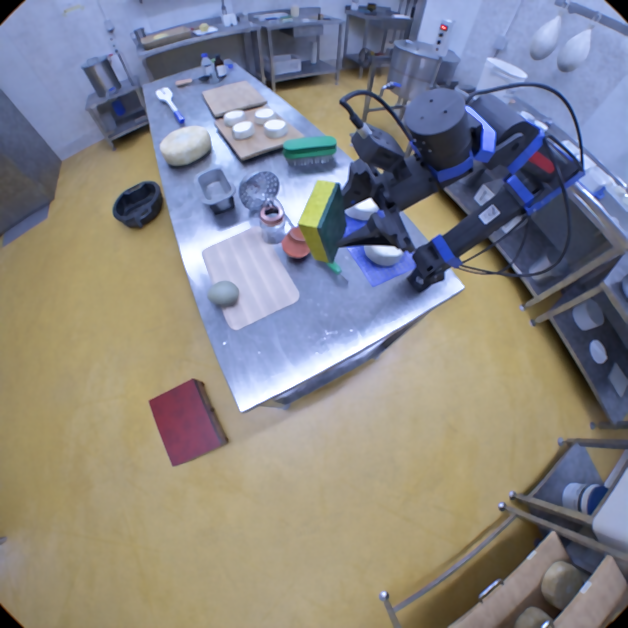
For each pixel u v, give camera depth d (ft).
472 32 4.181
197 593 2.999
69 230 5.952
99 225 5.982
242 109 3.123
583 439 3.501
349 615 2.945
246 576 3.198
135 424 4.124
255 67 8.665
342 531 3.581
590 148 3.550
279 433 4.225
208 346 4.773
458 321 5.091
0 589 2.456
